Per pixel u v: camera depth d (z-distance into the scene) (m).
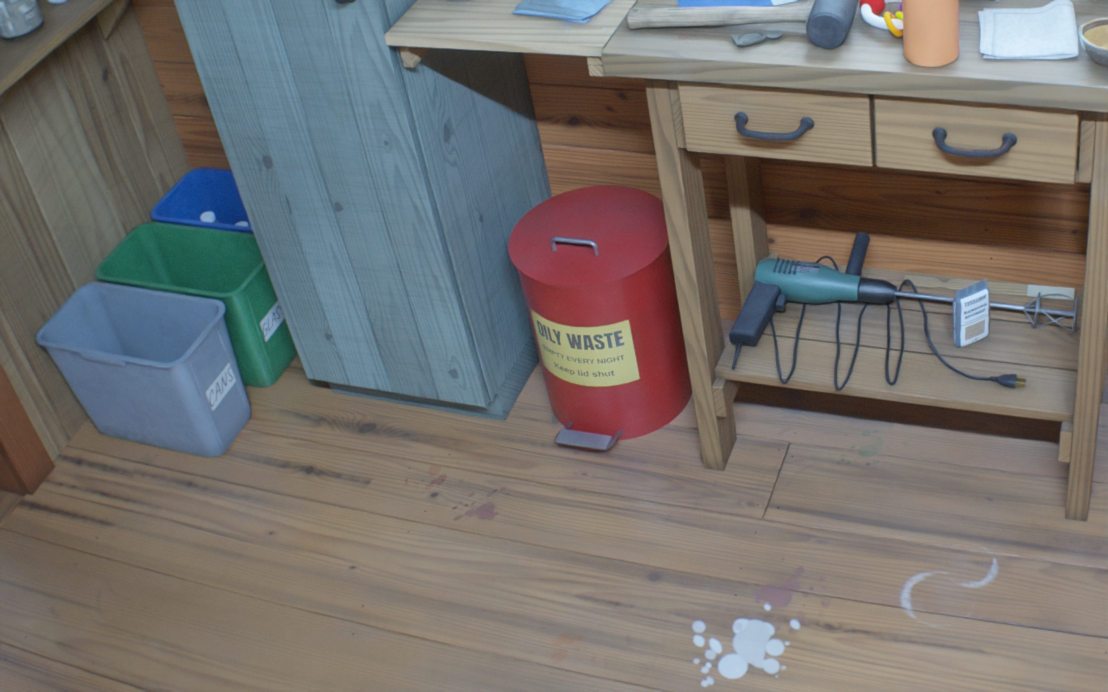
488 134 2.461
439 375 2.542
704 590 2.275
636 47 1.958
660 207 2.504
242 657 2.232
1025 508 2.347
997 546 2.287
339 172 2.300
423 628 2.258
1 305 2.496
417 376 2.563
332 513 2.488
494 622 2.258
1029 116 1.845
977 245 2.535
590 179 2.706
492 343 2.555
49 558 2.443
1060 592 2.195
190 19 2.190
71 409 2.705
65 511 2.541
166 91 2.904
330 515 2.484
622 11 2.051
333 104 2.211
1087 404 2.148
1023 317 2.398
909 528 2.339
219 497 2.543
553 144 2.687
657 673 2.149
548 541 2.392
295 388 2.777
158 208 2.883
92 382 2.580
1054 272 2.521
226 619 2.302
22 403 2.564
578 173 2.705
